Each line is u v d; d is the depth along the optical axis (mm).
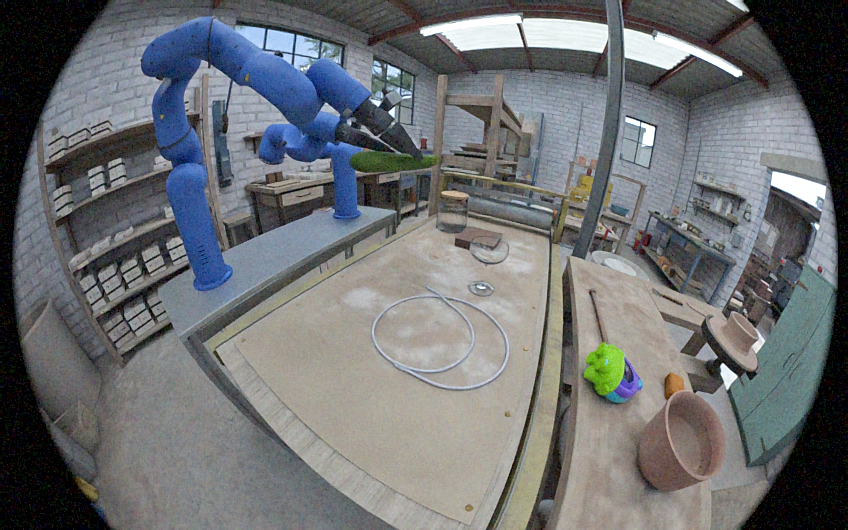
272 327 388
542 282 607
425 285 561
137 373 675
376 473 198
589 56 2059
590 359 359
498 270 650
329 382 307
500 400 298
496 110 1067
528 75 3205
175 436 523
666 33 650
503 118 1171
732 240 1144
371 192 3482
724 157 1185
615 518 118
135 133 595
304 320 418
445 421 269
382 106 393
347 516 519
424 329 429
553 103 3250
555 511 168
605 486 170
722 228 1370
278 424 231
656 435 165
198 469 453
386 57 2604
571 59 2355
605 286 674
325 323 419
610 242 1613
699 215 1906
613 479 176
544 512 490
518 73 3272
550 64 2781
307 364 329
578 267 792
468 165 1330
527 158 3960
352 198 896
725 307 1251
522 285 585
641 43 1168
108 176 538
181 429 574
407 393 306
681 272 1853
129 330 759
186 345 300
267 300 1630
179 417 623
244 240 1909
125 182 581
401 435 247
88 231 461
